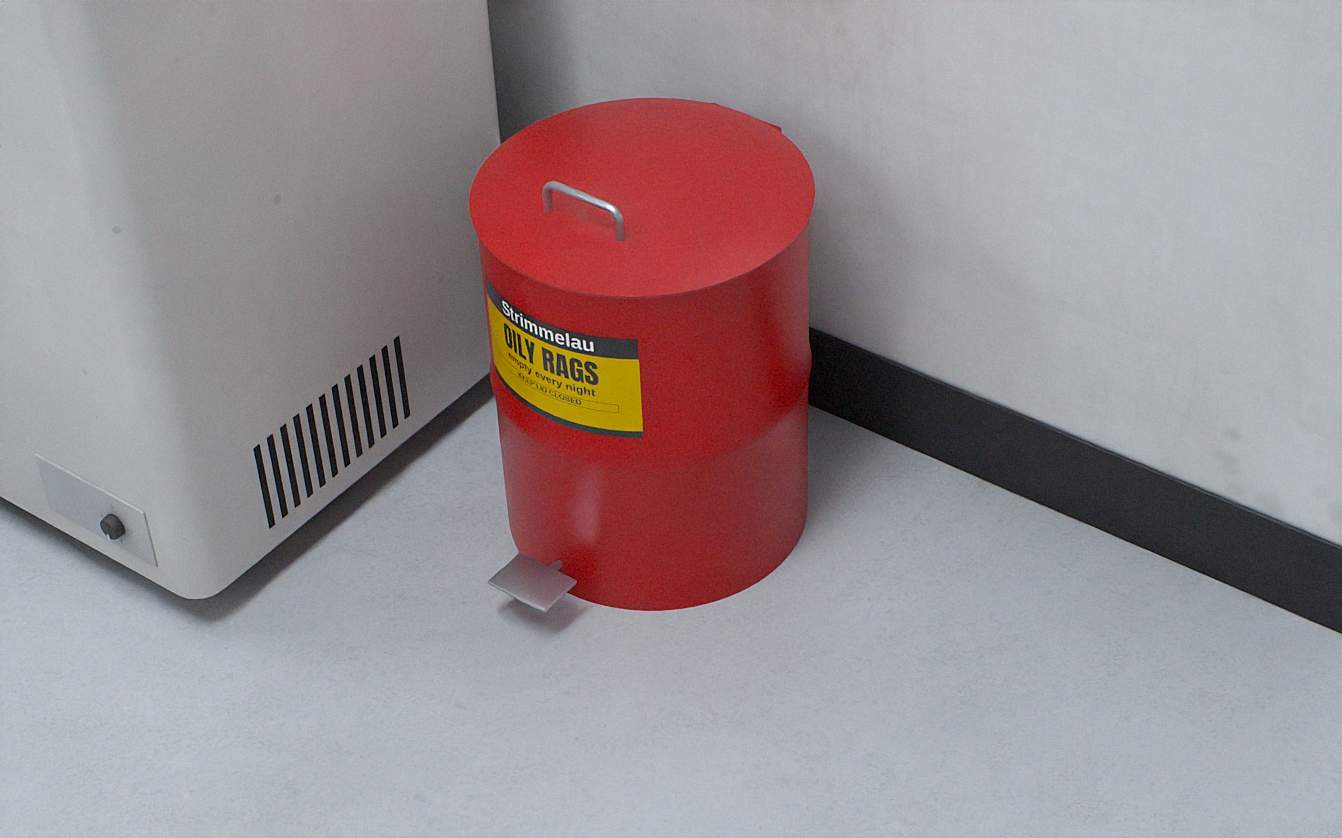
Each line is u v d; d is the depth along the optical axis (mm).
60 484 2297
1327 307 2034
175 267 2053
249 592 2347
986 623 2269
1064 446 2316
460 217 2357
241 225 2100
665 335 2075
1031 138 2126
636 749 2174
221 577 2277
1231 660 2219
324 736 2204
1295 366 2092
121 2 1881
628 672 2244
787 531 2324
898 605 2292
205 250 2075
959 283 2282
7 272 2123
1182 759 2134
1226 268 2076
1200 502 2249
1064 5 2021
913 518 2379
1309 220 1994
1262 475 2187
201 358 2128
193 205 2040
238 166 2066
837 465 2442
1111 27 2004
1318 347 2064
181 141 1997
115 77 1908
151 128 1963
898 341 2379
